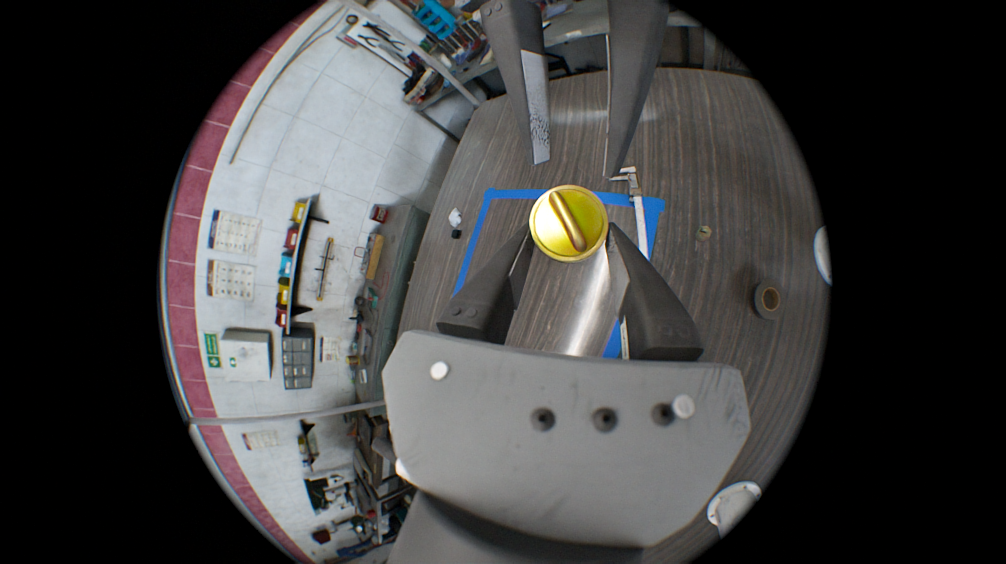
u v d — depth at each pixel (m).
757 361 0.175
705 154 0.249
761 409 0.147
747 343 0.194
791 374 0.118
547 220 0.123
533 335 0.465
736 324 0.213
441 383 0.054
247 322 0.689
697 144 0.258
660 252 0.317
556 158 0.478
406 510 1.969
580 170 0.434
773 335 0.160
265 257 0.726
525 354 0.056
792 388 0.110
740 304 0.212
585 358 0.051
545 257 0.471
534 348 0.459
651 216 0.331
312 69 0.502
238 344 0.589
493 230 0.579
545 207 0.123
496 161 0.613
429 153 1.322
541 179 0.500
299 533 0.799
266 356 0.730
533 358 0.054
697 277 0.270
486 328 0.073
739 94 0.155
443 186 0.780
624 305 0.080
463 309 0.079
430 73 0.869
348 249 1.123
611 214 0.384
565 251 0.121
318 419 1.134
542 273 0.471
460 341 0.064
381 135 1.012
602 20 0.297
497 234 0.568
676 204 0.298
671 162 0.300
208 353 0.477
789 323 0.138
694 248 0.275
